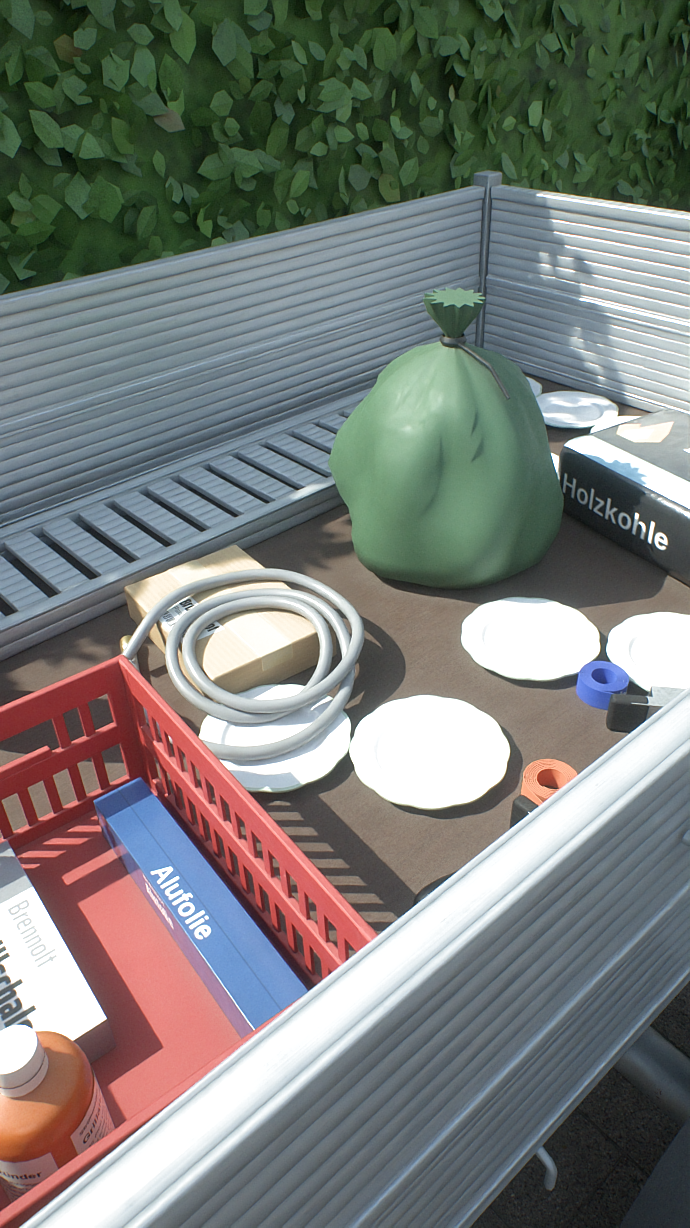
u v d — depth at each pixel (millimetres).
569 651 1081
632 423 1340
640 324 1596
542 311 1748
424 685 1051
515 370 1164
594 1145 1104
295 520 1362
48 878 836
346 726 976
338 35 1881
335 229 1531
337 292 1595
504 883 413
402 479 1108
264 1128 334
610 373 1687
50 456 1365
